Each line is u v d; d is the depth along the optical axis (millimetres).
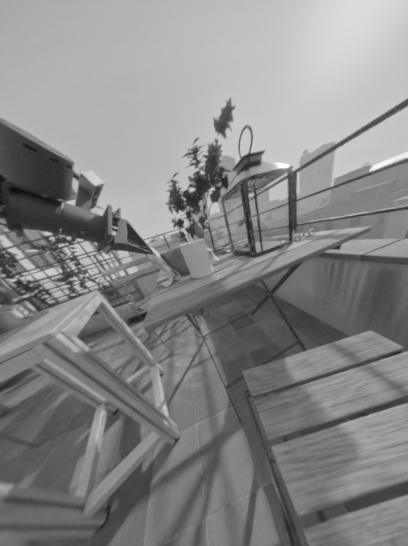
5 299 307
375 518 130
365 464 156
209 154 1084
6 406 861
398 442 163
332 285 667
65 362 259
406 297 442
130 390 374
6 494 264
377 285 501
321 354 280
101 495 366
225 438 476
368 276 516
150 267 1100
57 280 1450
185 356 867
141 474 456
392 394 200
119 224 252
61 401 827
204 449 467
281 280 569
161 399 553
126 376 858
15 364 222
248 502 356
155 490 417
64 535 322
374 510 133
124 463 411
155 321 183
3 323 300
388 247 487
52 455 580
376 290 509
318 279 729
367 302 552
